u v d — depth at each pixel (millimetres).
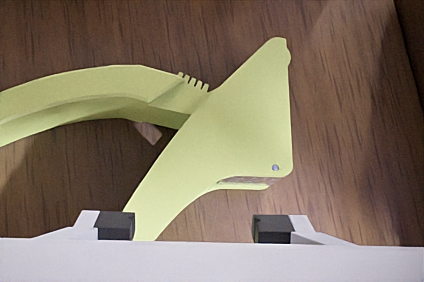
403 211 306
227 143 267
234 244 131
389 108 321
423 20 318
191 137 266
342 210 302
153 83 270
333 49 326
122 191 289
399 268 119
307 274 116
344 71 323
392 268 119
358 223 301
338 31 329
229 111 271
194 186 260
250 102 274
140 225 252
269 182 287
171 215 255
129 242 131
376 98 321
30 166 287
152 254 124
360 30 331
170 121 287
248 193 298
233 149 267
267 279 113
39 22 307
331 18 331
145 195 256
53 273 115
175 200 257
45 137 292
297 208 299
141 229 252
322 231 297
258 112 273
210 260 121
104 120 298
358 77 323
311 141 310
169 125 293
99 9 314
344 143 312
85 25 310
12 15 306
